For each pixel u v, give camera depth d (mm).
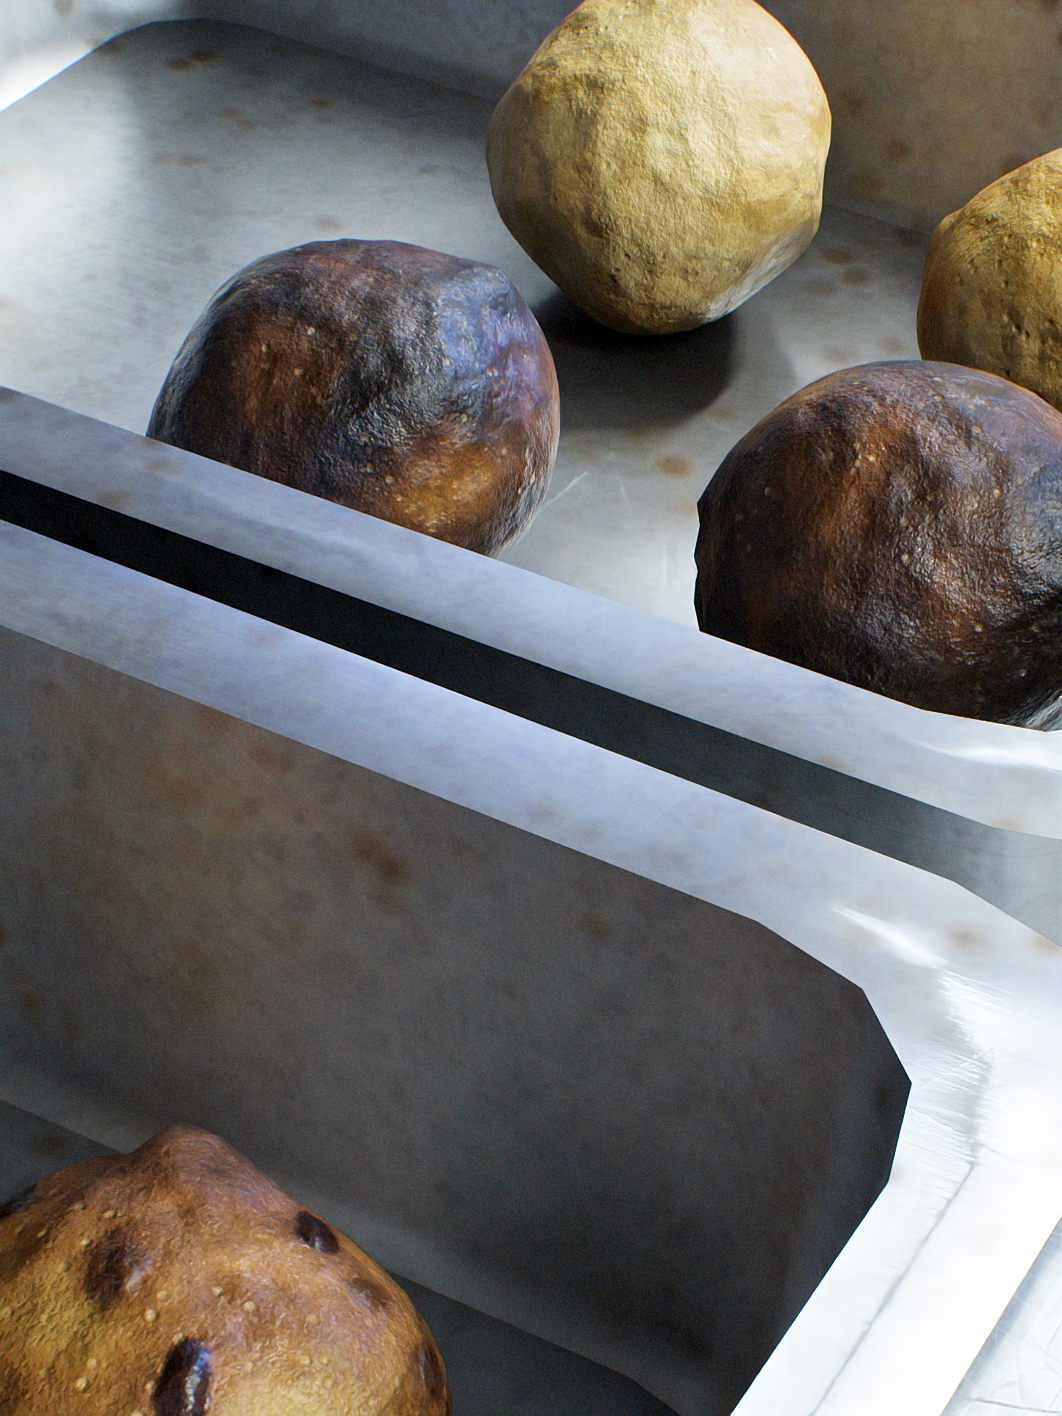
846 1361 309
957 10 589
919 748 382
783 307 581
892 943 355
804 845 366
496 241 590
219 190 595
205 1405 319
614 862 362
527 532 521
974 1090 339
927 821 400
